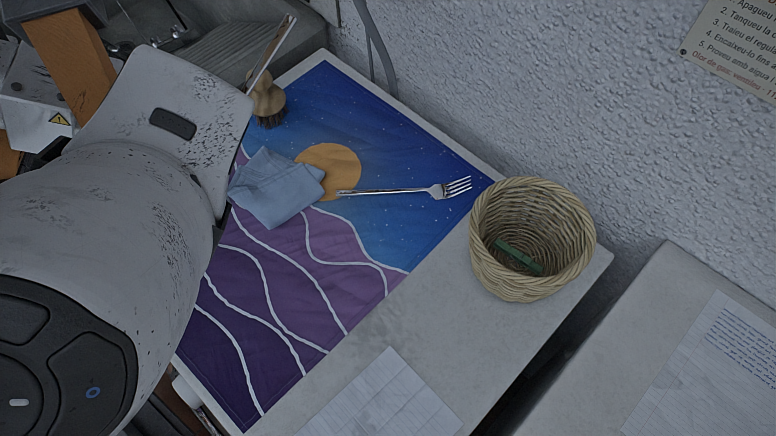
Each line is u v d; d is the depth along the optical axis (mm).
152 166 231
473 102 818
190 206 235
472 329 648
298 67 882
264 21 1039
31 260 130
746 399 593
